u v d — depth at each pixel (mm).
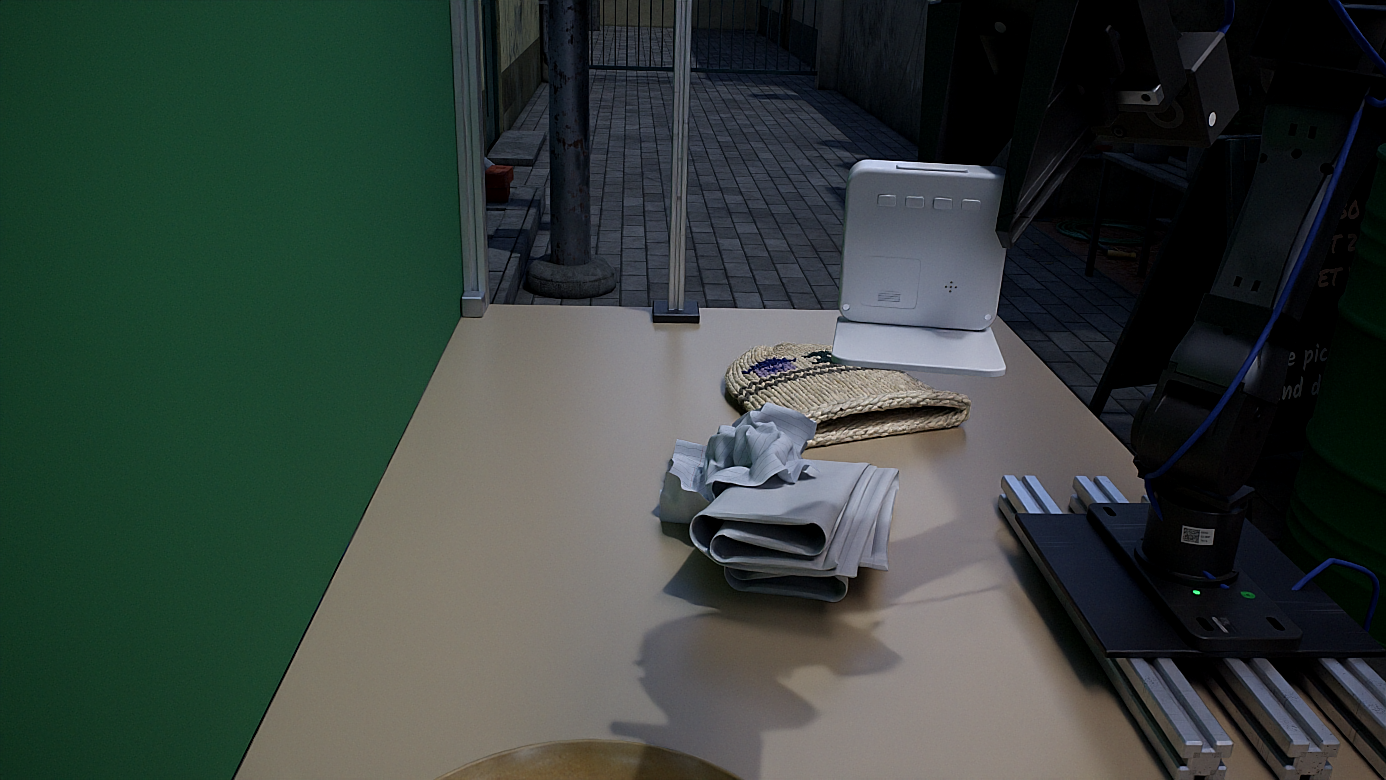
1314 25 705
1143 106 484
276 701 692
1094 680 740
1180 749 641
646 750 619
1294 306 714
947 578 855
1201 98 526
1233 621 728
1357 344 2087
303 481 754
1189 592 759
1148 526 790
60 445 435
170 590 540
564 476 998
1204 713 662
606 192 5805
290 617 729
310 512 771
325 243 800
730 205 5607
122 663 490
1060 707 712
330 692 702
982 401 1202
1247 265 721
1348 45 688
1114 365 2857
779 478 915
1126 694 713
